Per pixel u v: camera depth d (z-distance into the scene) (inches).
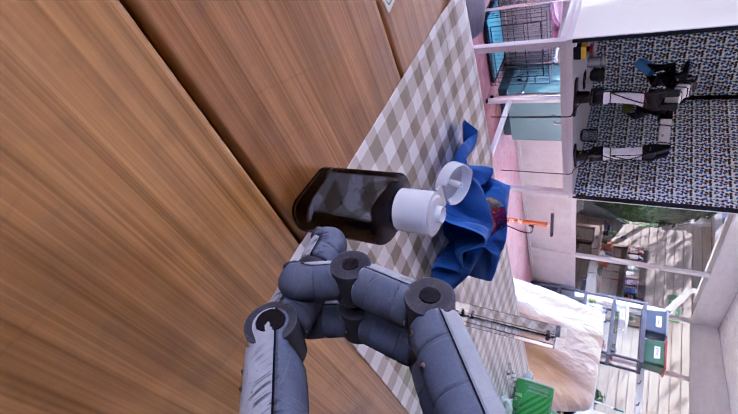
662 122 92.92
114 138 5.94
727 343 208.68
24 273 5.19
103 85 5.74
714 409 202.49
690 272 201.75
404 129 13.48
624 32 71.65
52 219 5.39
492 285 25.76
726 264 188.22
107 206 5.96
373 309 5.97
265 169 8.51
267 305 6.33
